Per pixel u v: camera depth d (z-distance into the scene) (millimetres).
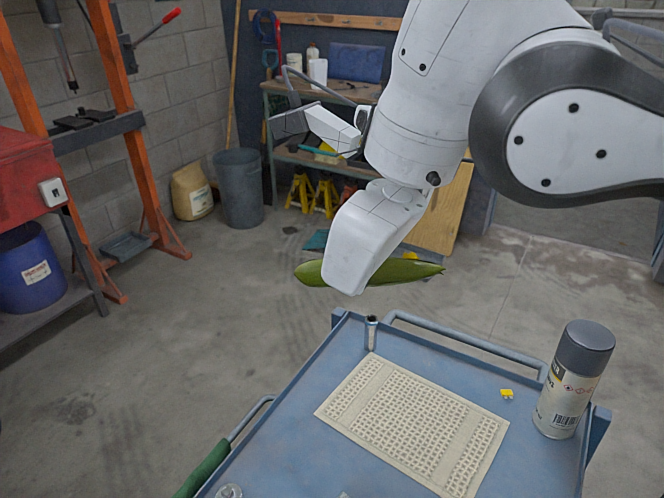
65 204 1905
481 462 672
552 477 654
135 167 2466
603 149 248
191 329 2184
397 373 815
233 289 2435
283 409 759
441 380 803
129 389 1891
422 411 748
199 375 1947
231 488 610
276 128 458
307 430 725
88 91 2380
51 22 1866
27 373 1974
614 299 2310
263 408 1801
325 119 443
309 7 2670
